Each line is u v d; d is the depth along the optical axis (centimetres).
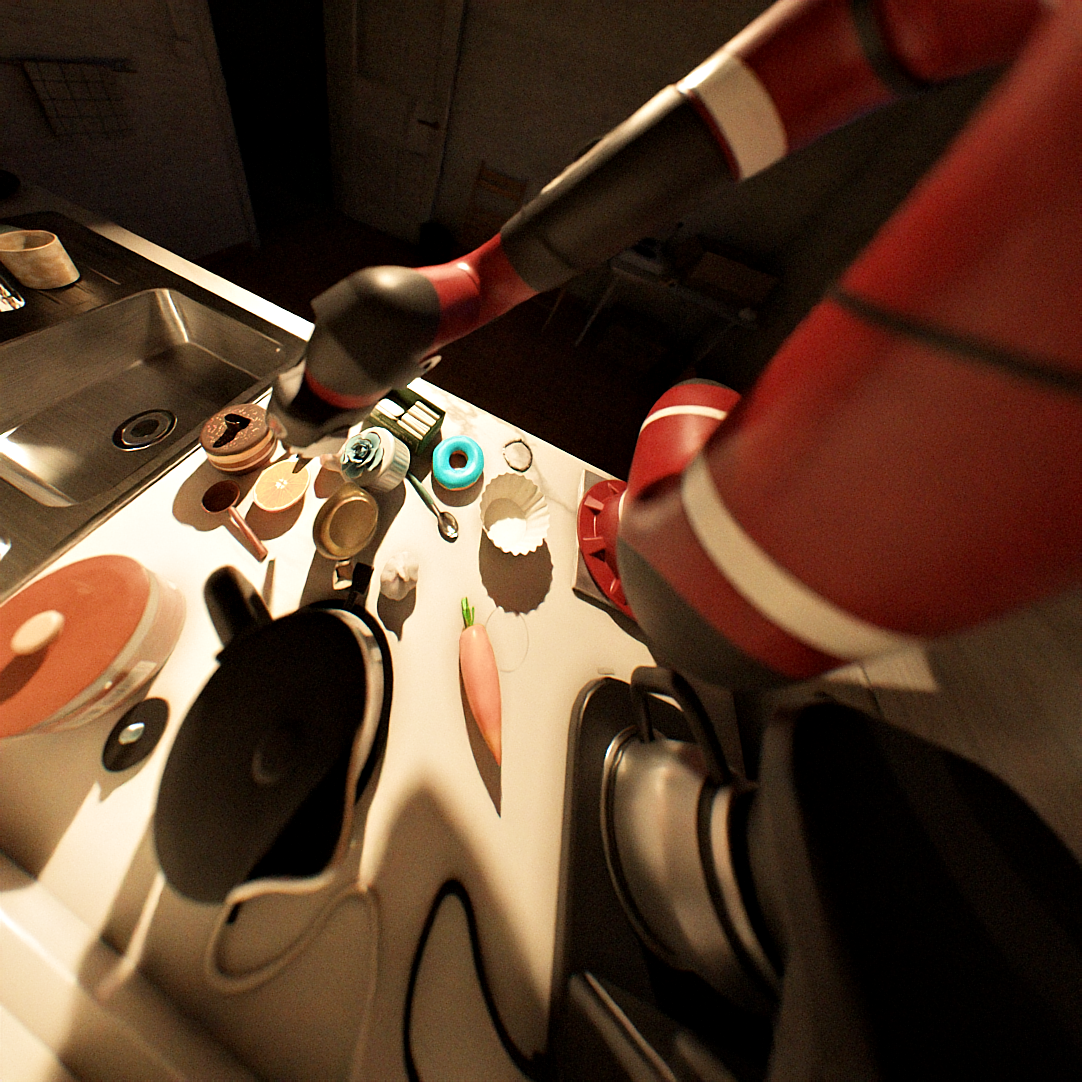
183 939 25.2
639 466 31.3
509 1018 26.1
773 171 190.8
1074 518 8.6
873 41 15.7
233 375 77.5
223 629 24.8
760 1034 26.6
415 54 204.9
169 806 18.4
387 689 36.1
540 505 53.6
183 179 170.0
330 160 286.7
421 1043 24.7
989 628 30.5
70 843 26.7
